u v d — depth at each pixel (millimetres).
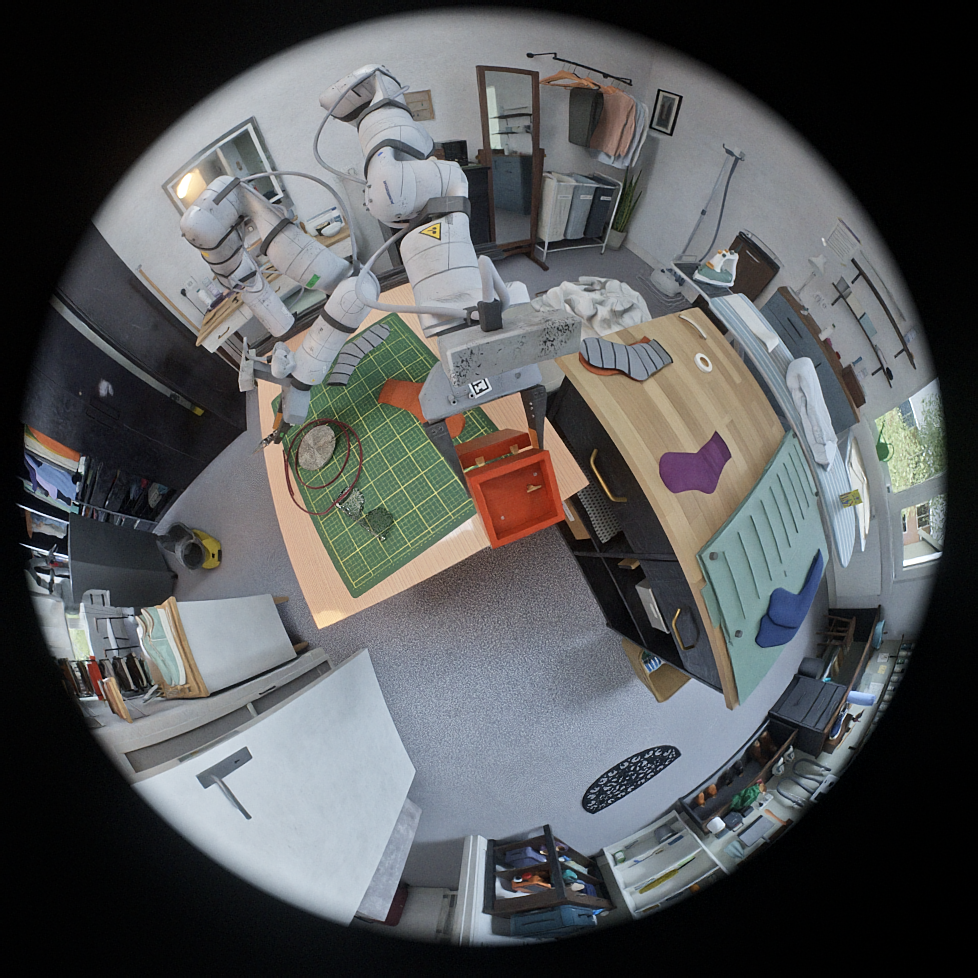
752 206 492
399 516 514
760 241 661
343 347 630
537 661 1082
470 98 457
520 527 298
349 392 594
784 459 382
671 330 509
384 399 573
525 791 826
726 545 348
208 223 109
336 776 439
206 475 1400
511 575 1198
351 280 296
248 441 1445
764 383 1142
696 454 420
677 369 477
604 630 1104
